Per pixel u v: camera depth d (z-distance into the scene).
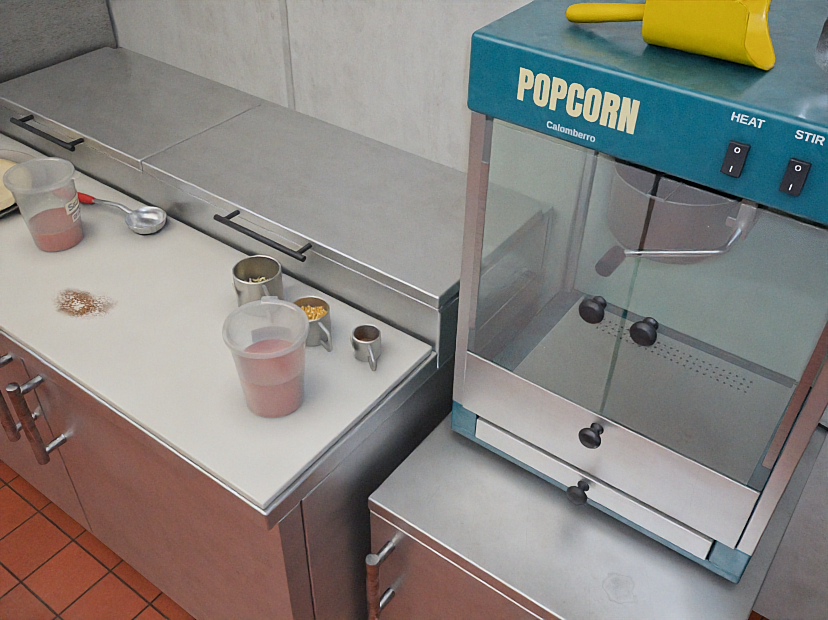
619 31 0.930
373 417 1.235
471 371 1.237
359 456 1.249
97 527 1.727
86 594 1.948
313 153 1.631
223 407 1.215
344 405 1.223
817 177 0.772
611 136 0.882
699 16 0.817
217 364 1.289
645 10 0.843
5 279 1.455
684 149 0.839
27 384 1.410
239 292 1.360
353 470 1.251
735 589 1.146
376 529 1.301
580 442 1.171
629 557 1.184
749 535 1.072
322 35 1.672
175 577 1.567
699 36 0.831
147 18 1.996
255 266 1.409
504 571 1.162
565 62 0.870
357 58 1.647
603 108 0.870
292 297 1.429
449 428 1.378
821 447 1.362
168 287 1.445
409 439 1.386
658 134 0.847
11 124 1.859
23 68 1.926
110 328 1.354
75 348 1.313
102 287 1.441
